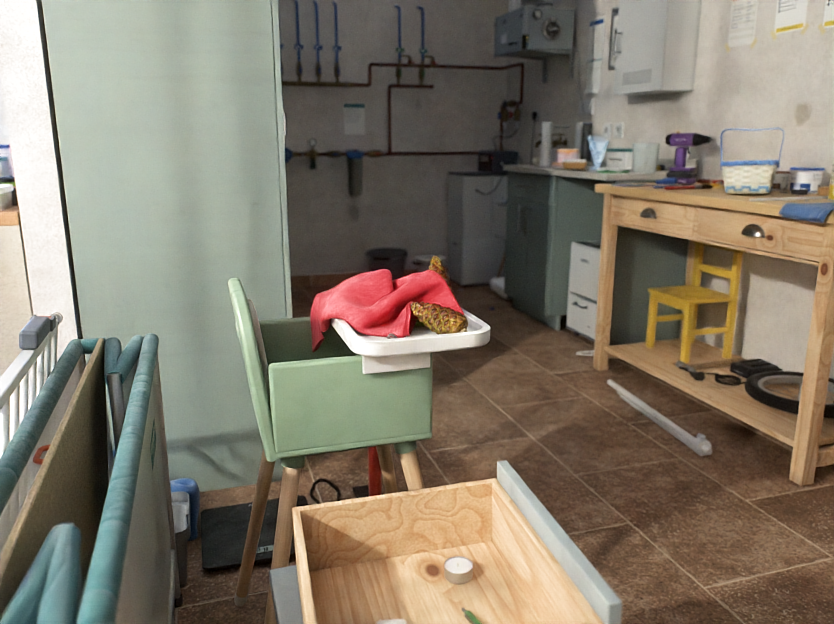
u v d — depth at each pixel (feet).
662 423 8.508
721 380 8.992
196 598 5.425
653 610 5.285
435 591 2.961
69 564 2.226
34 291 6.156
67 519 3.269
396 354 3.749
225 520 6.383
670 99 11.460
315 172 16.356
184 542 5.457
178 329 6.614
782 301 9.552
